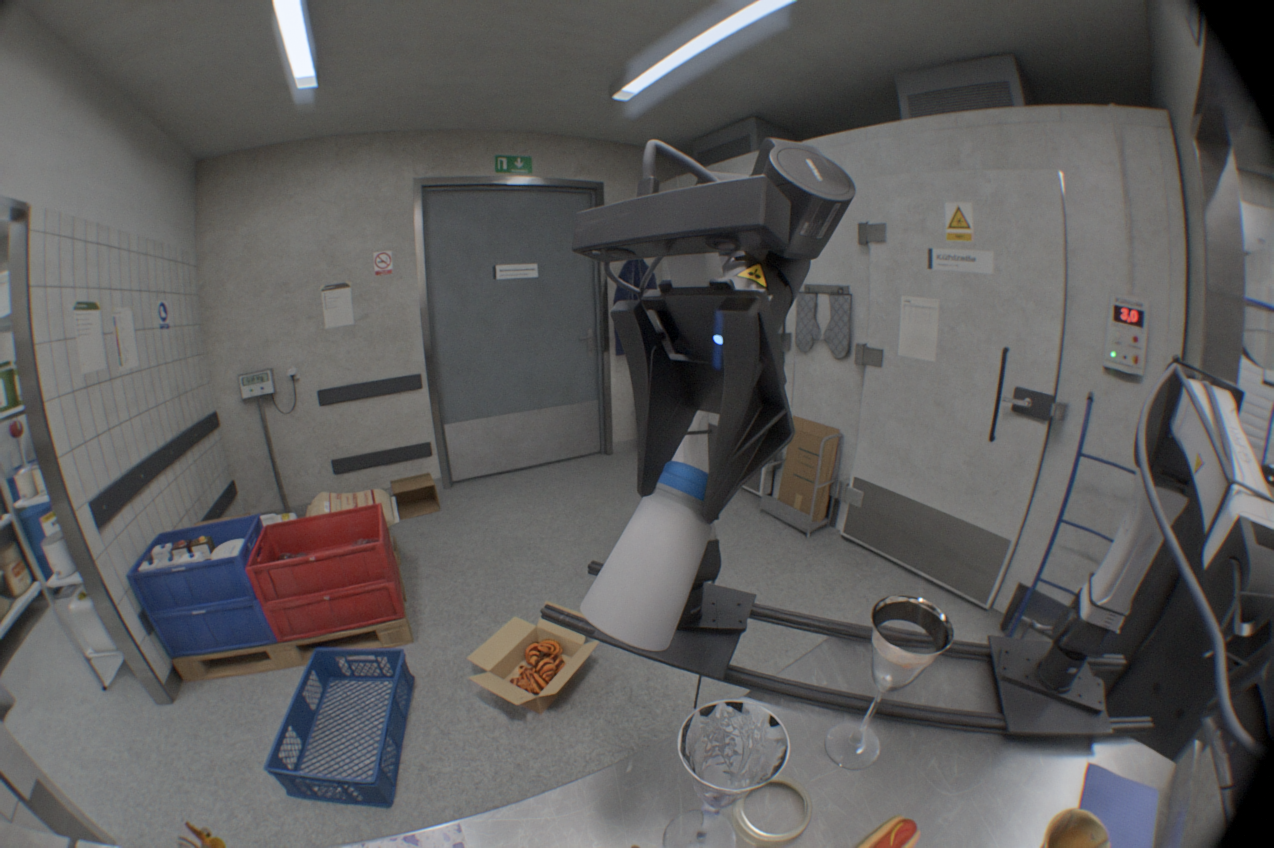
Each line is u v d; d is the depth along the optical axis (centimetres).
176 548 131.5
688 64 182.4
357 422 288.8
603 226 22.6
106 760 67.8
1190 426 12.4
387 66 156.9
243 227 213.3
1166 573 37.4
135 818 54.5
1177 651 27.6
